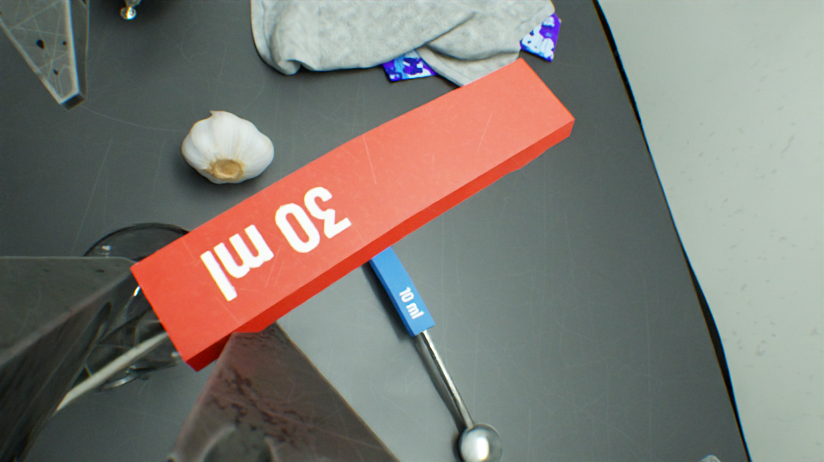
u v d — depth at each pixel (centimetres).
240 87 45.0
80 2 9.9
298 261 9.1
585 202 51.8
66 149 38.8
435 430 40.0
